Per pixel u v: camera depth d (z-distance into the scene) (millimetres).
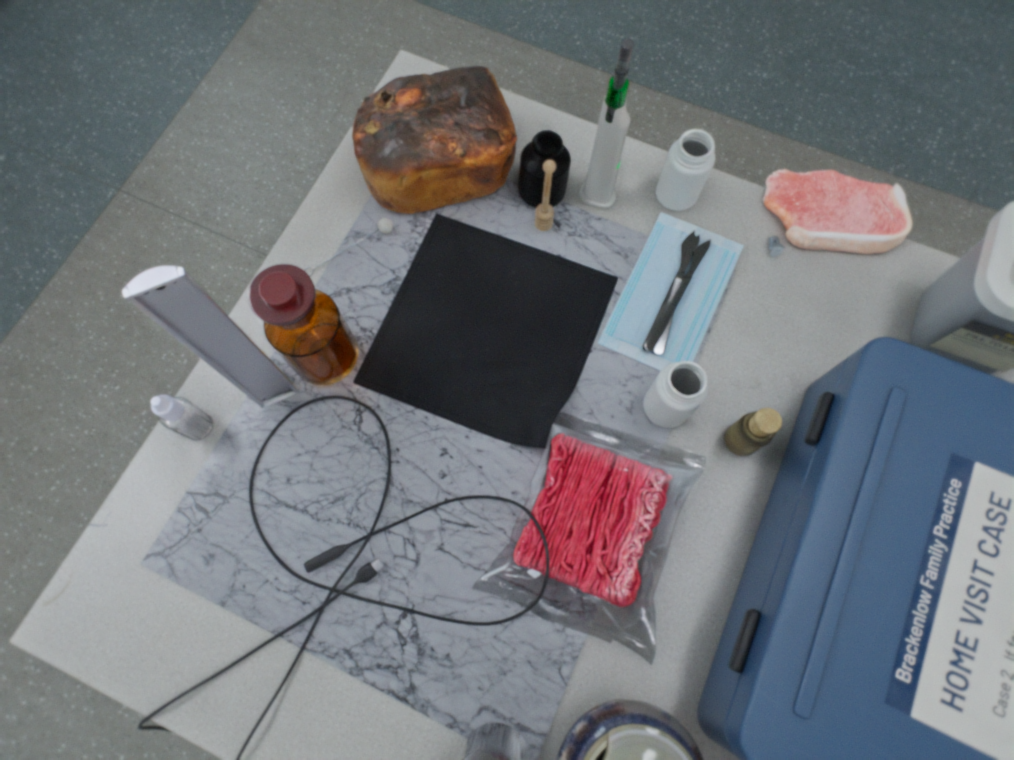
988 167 1712
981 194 1688
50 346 1586
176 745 1322
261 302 567
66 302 1621
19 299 1624
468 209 768
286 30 1874
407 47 1853
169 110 1793
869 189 754
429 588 638
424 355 711
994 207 1676
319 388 702
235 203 1703
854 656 504
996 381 569
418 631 626
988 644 506
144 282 453
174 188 1718
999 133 1743
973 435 555
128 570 649
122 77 1827
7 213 1698
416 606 633
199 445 686
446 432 685
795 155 1731
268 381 657
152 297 469
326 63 1839
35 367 1570
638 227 761
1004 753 484
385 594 636
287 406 696
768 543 600
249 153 1750
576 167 786
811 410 646
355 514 660
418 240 756
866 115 1766
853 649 505
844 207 745
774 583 545
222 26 1880
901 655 504
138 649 626
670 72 1818
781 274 740
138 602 639
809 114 1770
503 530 654
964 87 1788
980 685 497
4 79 1826
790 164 1723
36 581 1421
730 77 1810
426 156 687
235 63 1840
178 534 656
